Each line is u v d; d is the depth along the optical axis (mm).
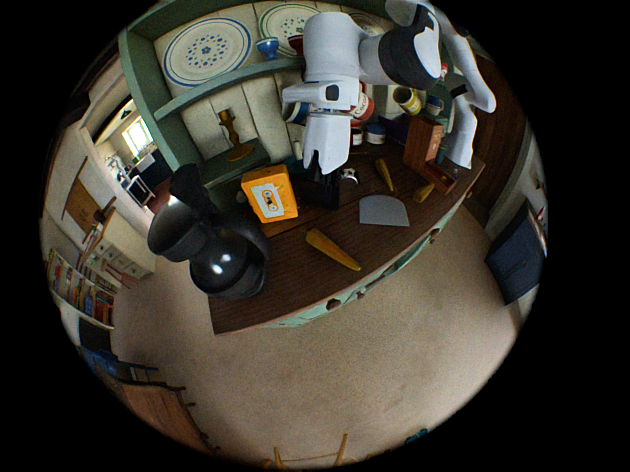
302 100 160
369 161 458
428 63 66
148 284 1295
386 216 315
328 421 351
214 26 139
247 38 199
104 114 698
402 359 560
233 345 853
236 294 194
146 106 148
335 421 340
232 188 364
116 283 1226
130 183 2066
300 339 842
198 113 327
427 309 722
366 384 520
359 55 137
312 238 292
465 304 578
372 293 940
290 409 472
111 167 1999
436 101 394
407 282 906
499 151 487
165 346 802
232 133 341
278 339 862
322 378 626
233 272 189
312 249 309
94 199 747
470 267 732
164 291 1216
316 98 147
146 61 100
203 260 166
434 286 803
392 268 913
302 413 437
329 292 248
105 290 1104
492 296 426
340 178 378
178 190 92
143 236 1415
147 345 766
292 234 341
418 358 512
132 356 590
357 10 146
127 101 989
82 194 564
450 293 707
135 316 995
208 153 425
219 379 649
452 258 866
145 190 2958
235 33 178
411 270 951
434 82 89
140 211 1301
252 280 206
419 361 491
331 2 123
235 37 189
